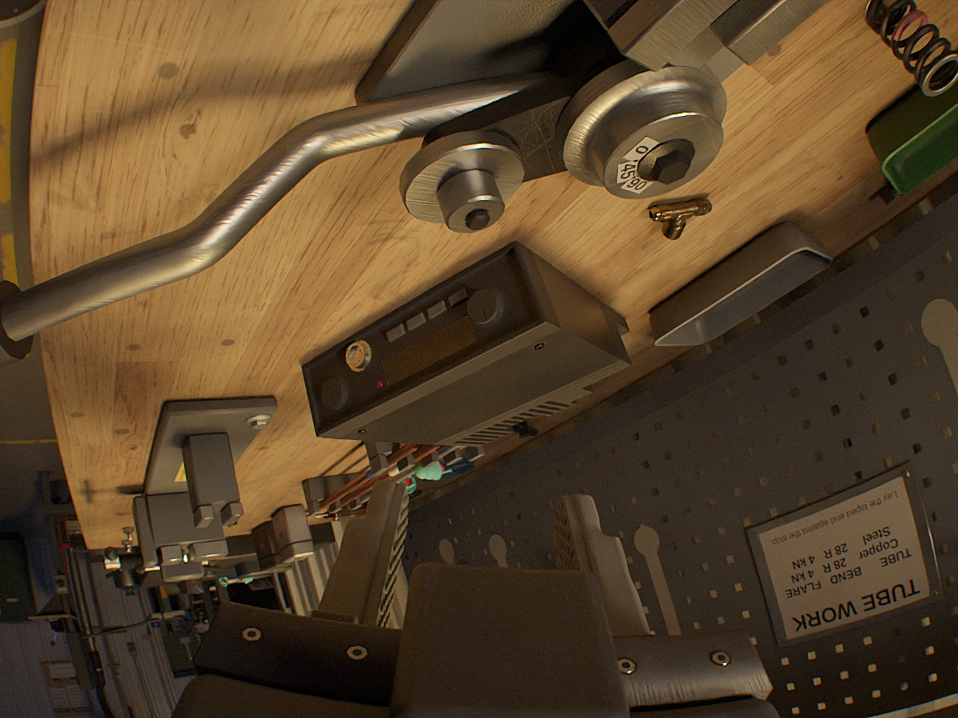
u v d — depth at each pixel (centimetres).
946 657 37.3
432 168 17.5
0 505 325.8
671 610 68.2
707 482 65.1
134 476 52.5
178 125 17.6
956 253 40.2
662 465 70.5
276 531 90.7
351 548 14.8
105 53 13.4
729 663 9.6
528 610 8.4
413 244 30.2
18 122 91.8
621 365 44.2
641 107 16.3
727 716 8.1
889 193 38.5
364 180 24.2
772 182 34.1
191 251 15.8
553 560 85.5
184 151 18.9
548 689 6.8
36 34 75.3
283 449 57.9
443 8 15.5
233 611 10.2
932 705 40.7
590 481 79.9
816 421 54.1
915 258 44.2
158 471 49.2
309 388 39.5
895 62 23.2
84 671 254.4
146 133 17.3
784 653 54.4
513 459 99.4
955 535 39.5
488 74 18.8
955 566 38.9
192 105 17.1
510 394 42.3
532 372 38.8
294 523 86.1
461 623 8.0
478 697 6.6
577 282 40.7
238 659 9.0
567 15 16.9
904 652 41.9
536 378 40.4
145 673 453.4
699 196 33.6
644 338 58.5
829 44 21.5
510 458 99.5
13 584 379.6
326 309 33.8
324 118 17.4
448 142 17.2
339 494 69.0
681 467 68.2
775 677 54.8
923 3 18.3
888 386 47.3
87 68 13.6
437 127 18.1
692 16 12.2
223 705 7.8
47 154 15.8
